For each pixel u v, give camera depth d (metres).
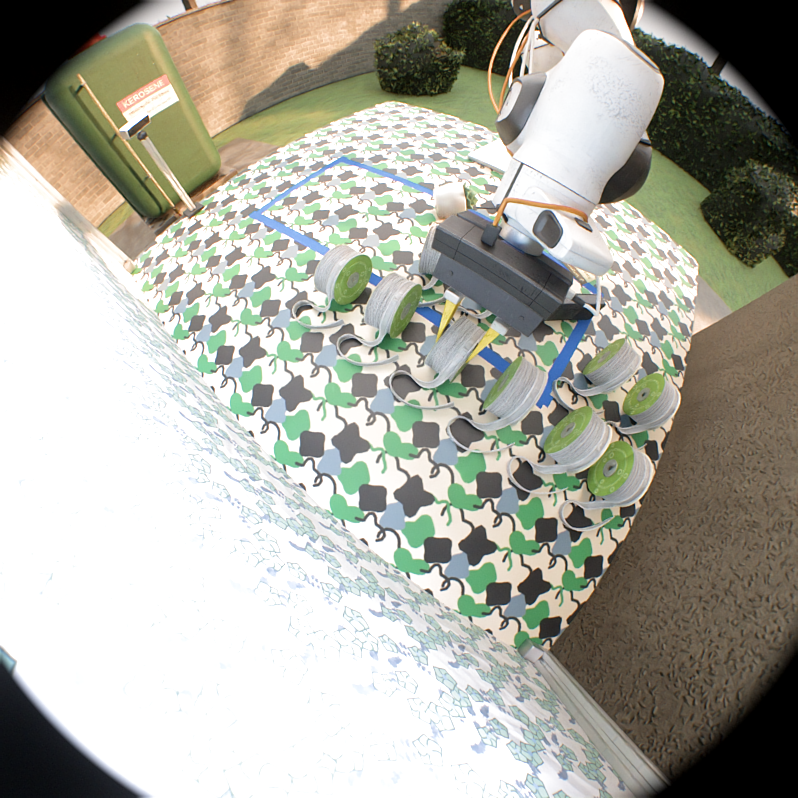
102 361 0.183
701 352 0.638
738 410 0.398
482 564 0.367
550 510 0.386
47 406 0.093
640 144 0.145
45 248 0.174
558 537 0.373
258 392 0.444
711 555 0.292
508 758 0.091
